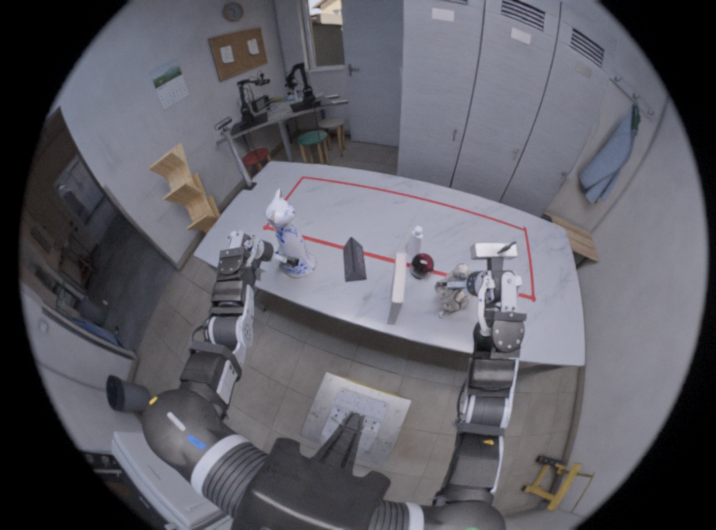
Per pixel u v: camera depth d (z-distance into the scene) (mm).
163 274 1615
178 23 467
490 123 690
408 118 823
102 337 794
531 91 482
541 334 538
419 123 826
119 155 702
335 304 654
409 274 702
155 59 547
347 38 1479
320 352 1261
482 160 852
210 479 74
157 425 90
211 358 220
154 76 648
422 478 752
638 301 515
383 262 731
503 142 730
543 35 256
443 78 612
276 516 56
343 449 268
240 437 141
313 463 151
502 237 772
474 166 897
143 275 1614
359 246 734
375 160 2379
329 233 810
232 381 235
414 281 687
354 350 1265
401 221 830
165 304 1426
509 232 786
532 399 929
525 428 818
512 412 914
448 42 473
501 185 911
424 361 1201
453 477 130
